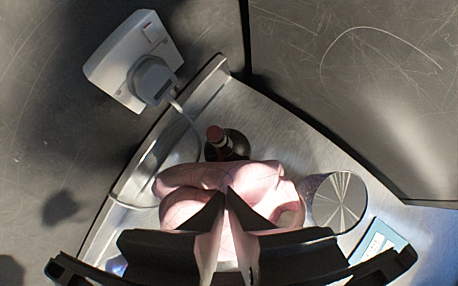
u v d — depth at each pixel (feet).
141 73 0.437
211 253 0.214
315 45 0.625
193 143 1.002
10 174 0.237
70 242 0.623
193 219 0.239
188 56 0.789
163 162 0.996
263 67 1.078
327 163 0.856
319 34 0.556
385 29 0.313
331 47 0.568
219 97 1.059
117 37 0.365
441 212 2.164
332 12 0.421
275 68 0.999
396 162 0.731
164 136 0.873
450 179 0.361
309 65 0.767
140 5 0.404
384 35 0.332
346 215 0.422
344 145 1.131
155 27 0.422
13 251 0.233
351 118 0.838
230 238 0.417
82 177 0.586
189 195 0.434
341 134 1.053
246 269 0.191
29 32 0.166
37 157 0.336
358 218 0.406
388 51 0.364
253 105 1.013
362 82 0.581
